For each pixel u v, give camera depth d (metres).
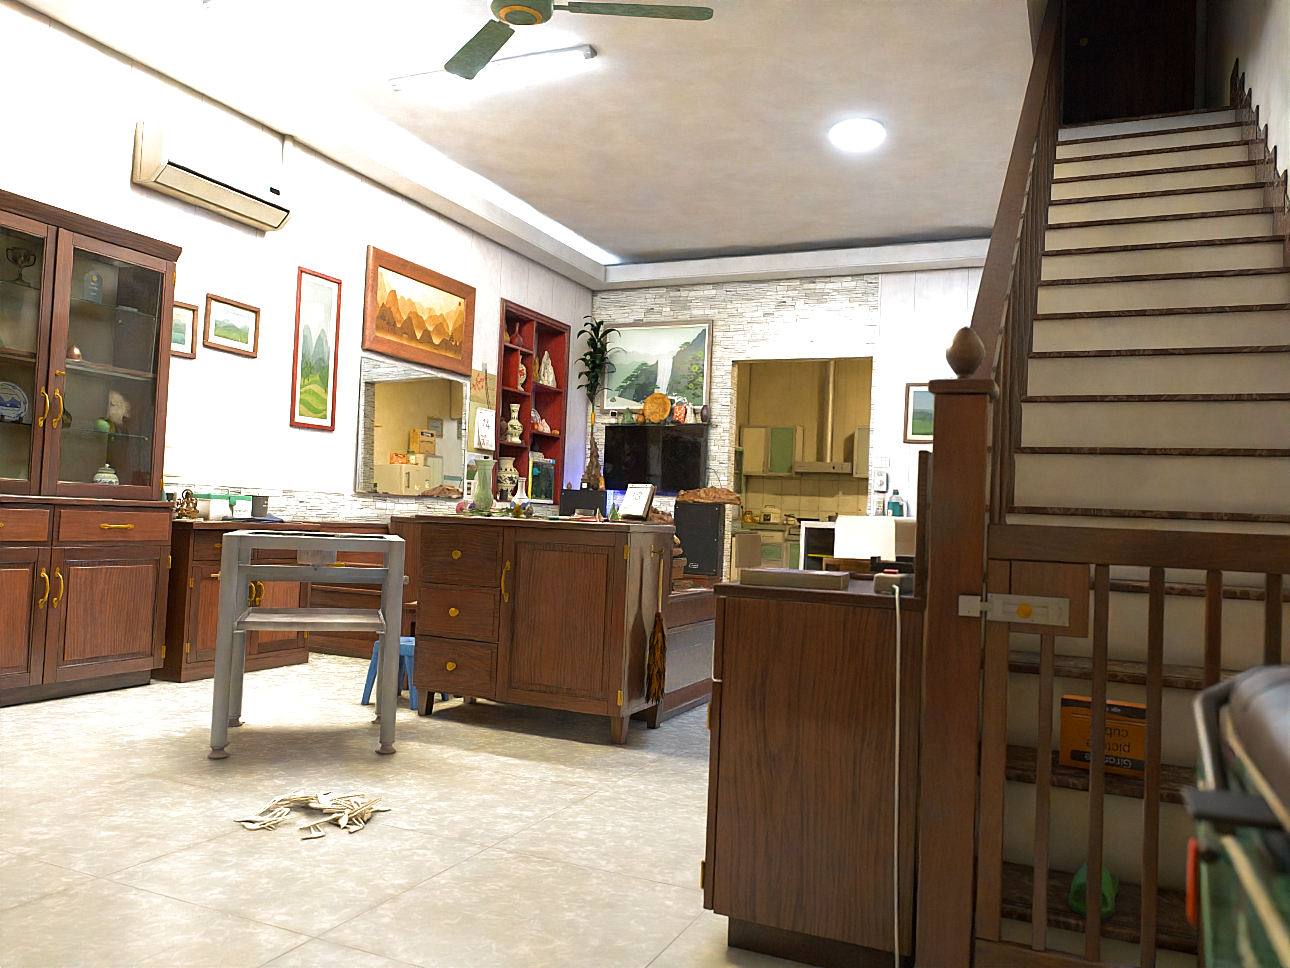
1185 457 2.687
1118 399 2.966
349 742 3.411
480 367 7.292
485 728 3.725
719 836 1.911
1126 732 1.927
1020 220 2.484
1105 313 3.432
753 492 12.994
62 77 4.293
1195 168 4.411
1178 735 2.030
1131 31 6.676
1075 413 3.027
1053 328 3.513
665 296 8.605
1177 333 3.351
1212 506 2.654
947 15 4.330
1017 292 2.766
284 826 2.494
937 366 7.627
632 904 2.089
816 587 1.922
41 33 4.203
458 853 2.354
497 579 3.767
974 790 1.636
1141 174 4.502
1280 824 0.517
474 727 3.734
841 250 7.731
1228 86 5.380
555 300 8.286
